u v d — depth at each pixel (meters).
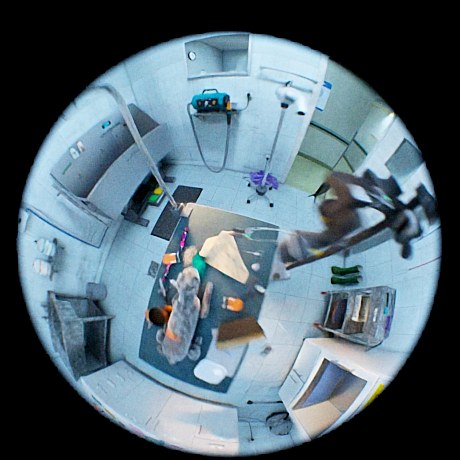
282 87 0.315
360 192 0.118
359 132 1.261
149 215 1.555
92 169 0.675
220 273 0.603
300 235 0.182
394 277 0.420
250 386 0.823
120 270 1.287
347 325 0.642
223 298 0.563
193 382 0.387
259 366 0.937
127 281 1.245
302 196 1.667
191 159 1.775
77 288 0.752
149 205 1.615
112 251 1.374
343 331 0.628
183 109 0.888
